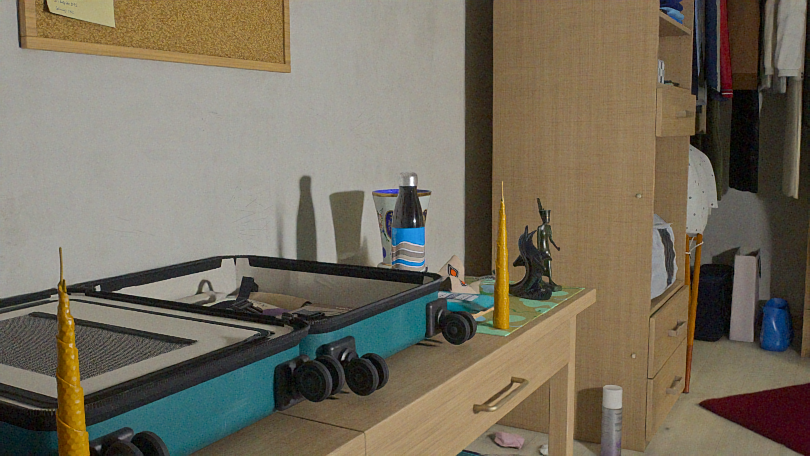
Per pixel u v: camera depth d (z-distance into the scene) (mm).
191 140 1471
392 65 2095
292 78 1725
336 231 1908
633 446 2569
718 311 3860
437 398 1062
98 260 1300
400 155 2159
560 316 1510
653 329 2496
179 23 1412
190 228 1481
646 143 2442
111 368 819
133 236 1362
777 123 4050
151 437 686
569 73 2542
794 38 3395
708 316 3859
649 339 2506
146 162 1379
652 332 2499
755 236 4165
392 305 1143
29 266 1189
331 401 1007
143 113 1367
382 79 2054
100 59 1281
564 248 2616
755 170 3630
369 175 2025
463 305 1406
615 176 2503
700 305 3880
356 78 1947
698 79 3300
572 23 2519
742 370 3415
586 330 2608
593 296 1704
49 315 1049
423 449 1103
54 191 1220
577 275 2604
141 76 1358
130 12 1314
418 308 1220
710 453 2540
